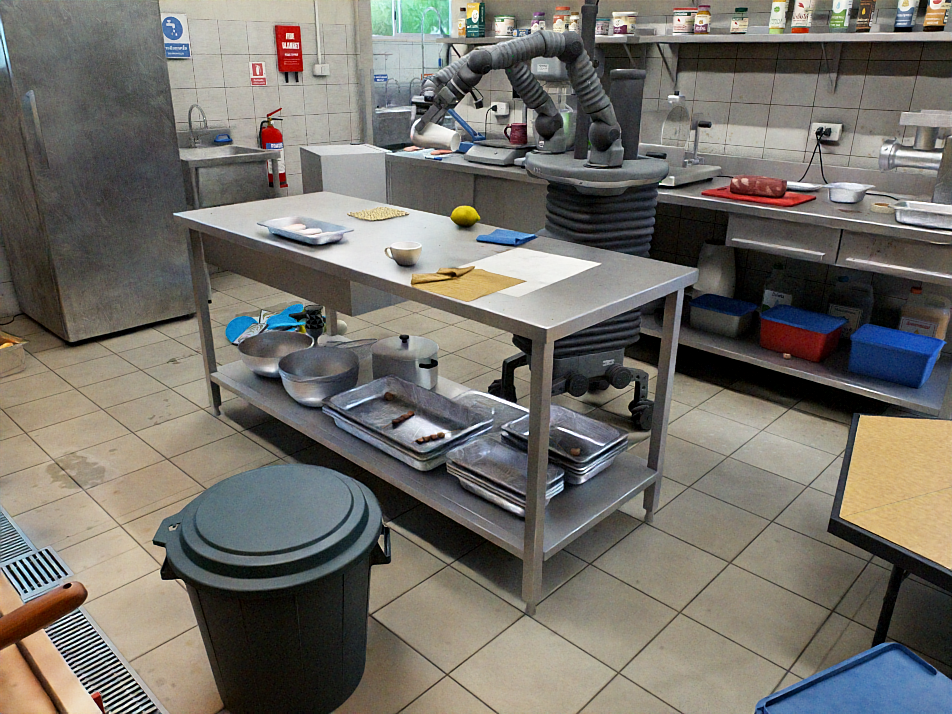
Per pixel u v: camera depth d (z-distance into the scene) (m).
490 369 3.603
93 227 3.712
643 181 2.550
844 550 2.304
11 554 2.263
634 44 3.933
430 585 2.140
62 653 1.897
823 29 3.271
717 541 2.342
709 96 3.730
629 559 2.256
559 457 2.256
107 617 2.010
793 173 3.518
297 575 1.495
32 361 3.659
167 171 3.904
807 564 2.239
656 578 2.175
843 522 1.829
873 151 3.287
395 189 4.560
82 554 2.261
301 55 5.117
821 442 2.945
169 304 4.108
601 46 4.070
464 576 2.177
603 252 2.297
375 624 1.993
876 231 2.732
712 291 3.711
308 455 2.824
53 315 3.844
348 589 1.602
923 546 1.739
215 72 4.758
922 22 3.036
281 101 5.145
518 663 1.868
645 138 3.438
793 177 3.523
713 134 3.768
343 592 1.586
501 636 1.955
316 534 1.556
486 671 1.843
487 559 2.251
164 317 4.107
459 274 2.019
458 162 4.162
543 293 1.901
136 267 3.921
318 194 3.200
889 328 3.132
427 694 1.776
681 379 3.507
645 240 2.787
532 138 4.524
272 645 1.553
